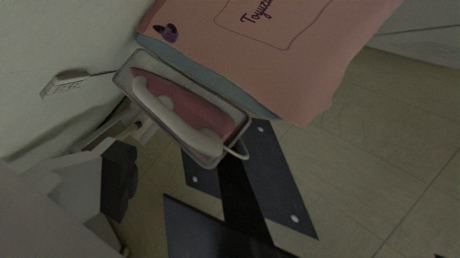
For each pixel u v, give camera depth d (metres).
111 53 0.473
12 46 0.219
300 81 0.245
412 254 0.454
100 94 0.639
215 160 0.264
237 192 0.475
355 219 0.516
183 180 0.757
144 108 0.361
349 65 0.664
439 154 0.496
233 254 0.281
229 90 0.285
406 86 0.577
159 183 0.796
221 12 0.352
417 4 0.367
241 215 0.406
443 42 0.436
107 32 0.381
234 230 0.293
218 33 0.336
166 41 0.381
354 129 0.590
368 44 0.616
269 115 0.247
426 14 0.380
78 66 0.381
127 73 0.423
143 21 0.452
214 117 0.260
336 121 0.618
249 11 0.325
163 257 0.681
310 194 0.576
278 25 0.291
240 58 0.298
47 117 0.426
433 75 0.560
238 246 0.282
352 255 0.493
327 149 0.600
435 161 0.495
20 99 0.300
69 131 0.642
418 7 0.373
